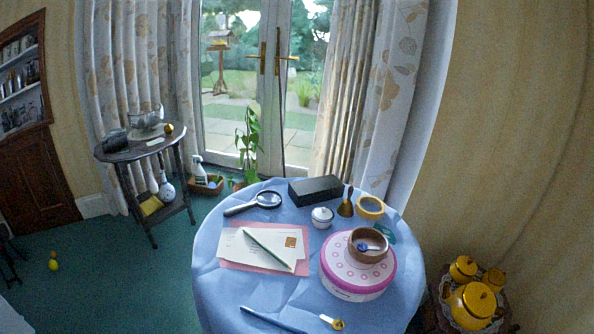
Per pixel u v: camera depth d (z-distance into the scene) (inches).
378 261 16.73
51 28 20.86
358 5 42.48
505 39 15.56
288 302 15.84
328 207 26.71
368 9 39.96
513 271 25.22
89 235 42.42
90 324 23.58
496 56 16.97
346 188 30.33
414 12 22.01
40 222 35.13
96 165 43.38
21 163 26.81
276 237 21.58
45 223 36.47
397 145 31.62
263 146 72.45
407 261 19.85
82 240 40.16
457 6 15.84
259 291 16.43
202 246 19.22
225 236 20.97
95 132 39.07
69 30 25.07
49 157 33.35
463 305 17.18
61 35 24.06
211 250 19.16
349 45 44.41
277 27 53.14
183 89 59.01
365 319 14.73
